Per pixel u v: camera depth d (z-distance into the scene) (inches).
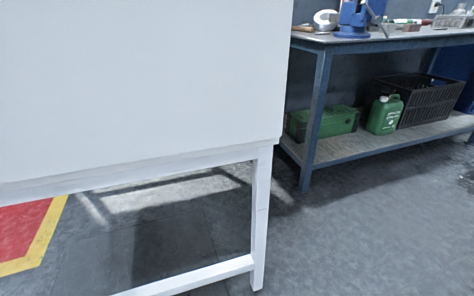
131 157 19.11
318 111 47.80
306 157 53.88
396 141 63.96
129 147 18.64
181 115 18.70
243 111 20.25
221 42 16.93
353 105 87.69
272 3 16.70
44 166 17.31
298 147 61.63
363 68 80.82
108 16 14.17
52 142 16.66
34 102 15.15
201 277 31.78
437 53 84.11
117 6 14.07
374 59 80.57
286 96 75.61
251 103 20.11
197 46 16.56
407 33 49.29
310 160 54.08
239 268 33.04
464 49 80.16
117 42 14.95
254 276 35.38
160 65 16.42
